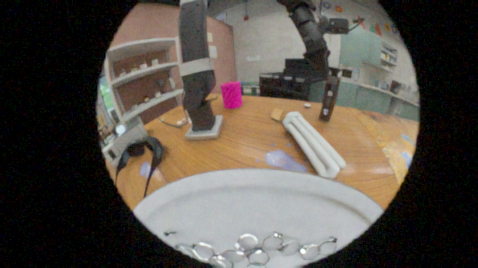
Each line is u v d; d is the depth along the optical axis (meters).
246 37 2.174
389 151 0.075
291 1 0.136
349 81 1.303
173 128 0.222
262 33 1.994
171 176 0.097
